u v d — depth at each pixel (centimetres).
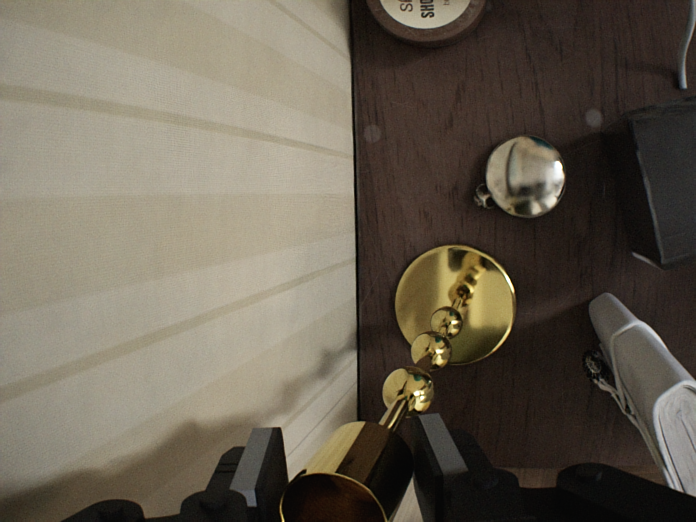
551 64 29.5
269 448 11.3
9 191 10.1
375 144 33.8
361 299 35.0
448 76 31.8
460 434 12.0
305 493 11.9
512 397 32.3
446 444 10.6
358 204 34.5
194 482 16.9
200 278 17.8
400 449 12.1
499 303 31.6
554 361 31.2
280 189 24.0
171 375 16.1
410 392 17.2
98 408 12.8
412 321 33.5
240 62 20.1
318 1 28.2
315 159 28.1
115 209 13.7
